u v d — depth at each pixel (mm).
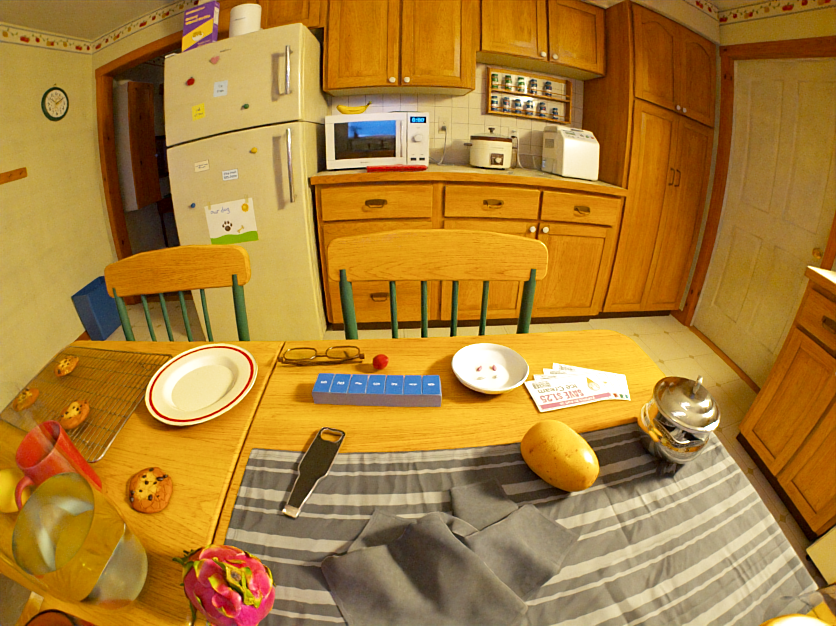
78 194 1555
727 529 221
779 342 1245
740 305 1596
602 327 2084
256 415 412
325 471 338
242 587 144
